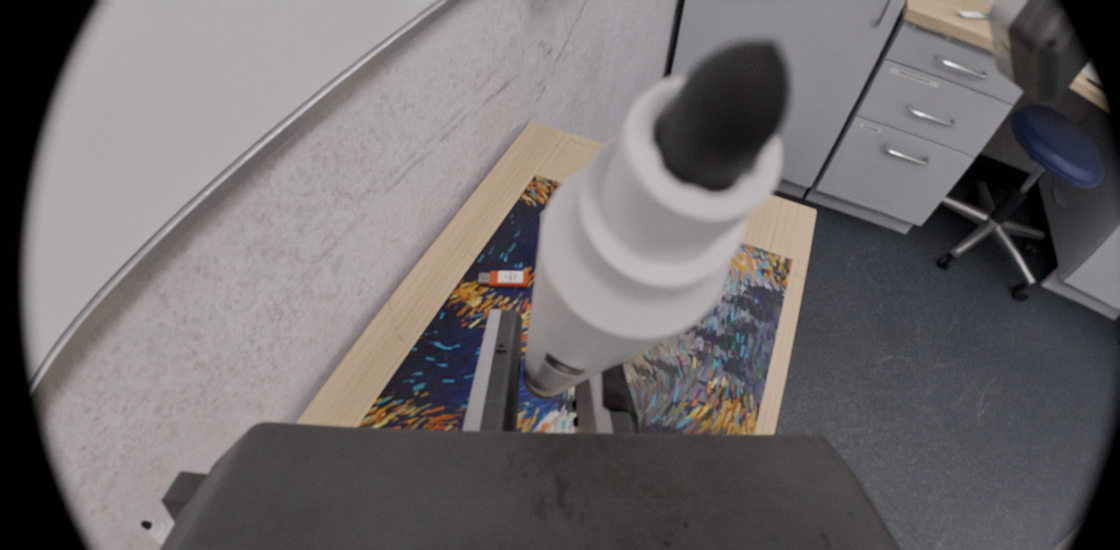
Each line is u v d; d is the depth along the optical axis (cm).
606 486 6.6
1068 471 116.2
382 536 5.6
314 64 31.5
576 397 13.2
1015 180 181.4
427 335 47.7
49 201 18.5
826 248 161.1
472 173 60.7
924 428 125.0
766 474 6.9
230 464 6.3
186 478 7.2
